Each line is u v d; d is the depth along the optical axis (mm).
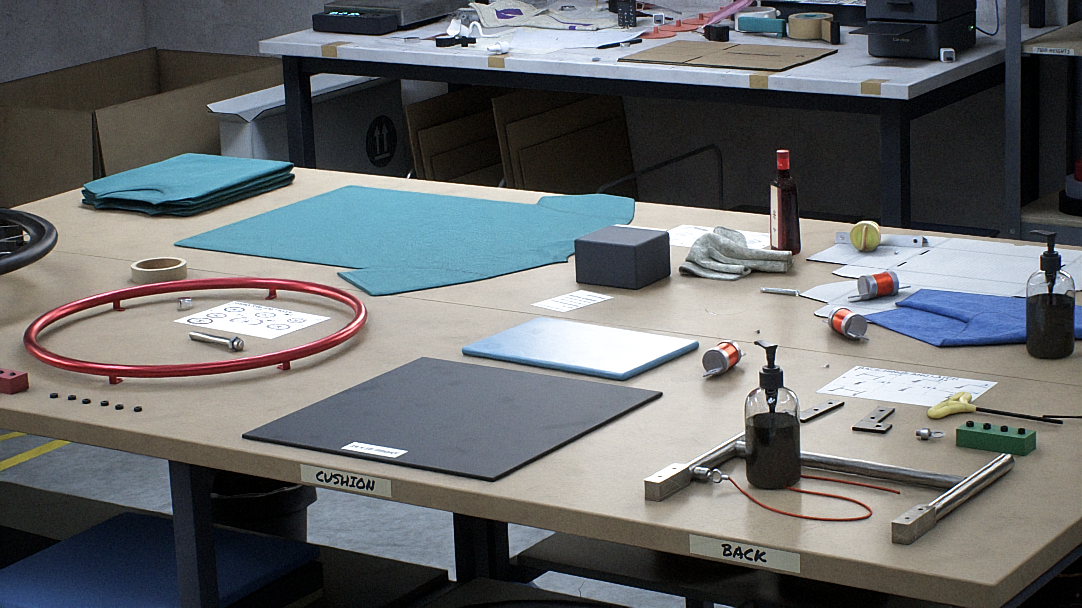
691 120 7032
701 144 7033
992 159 6565
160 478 6169
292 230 4770
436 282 4350
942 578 2973
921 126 6653
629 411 3621
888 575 3013
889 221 5848
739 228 4649
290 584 4110
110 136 6809
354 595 4213
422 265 4471
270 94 7149
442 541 5665
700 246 4360
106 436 3678
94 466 6280
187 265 4566
